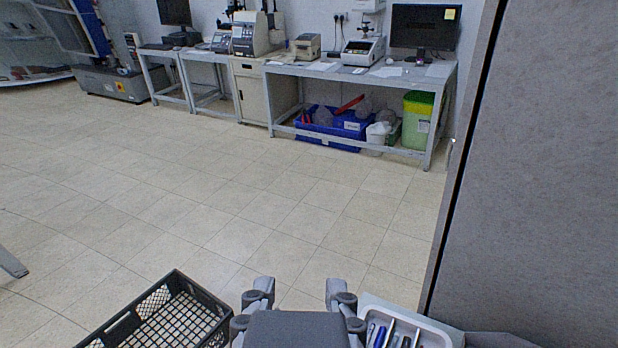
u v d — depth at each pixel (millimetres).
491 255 491
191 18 3225
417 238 1841
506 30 344
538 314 504
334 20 2752
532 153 392
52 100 4065
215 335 1406
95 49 3495
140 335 1424
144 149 2883
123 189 2375
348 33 2789
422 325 540
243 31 2688
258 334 95
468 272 527
